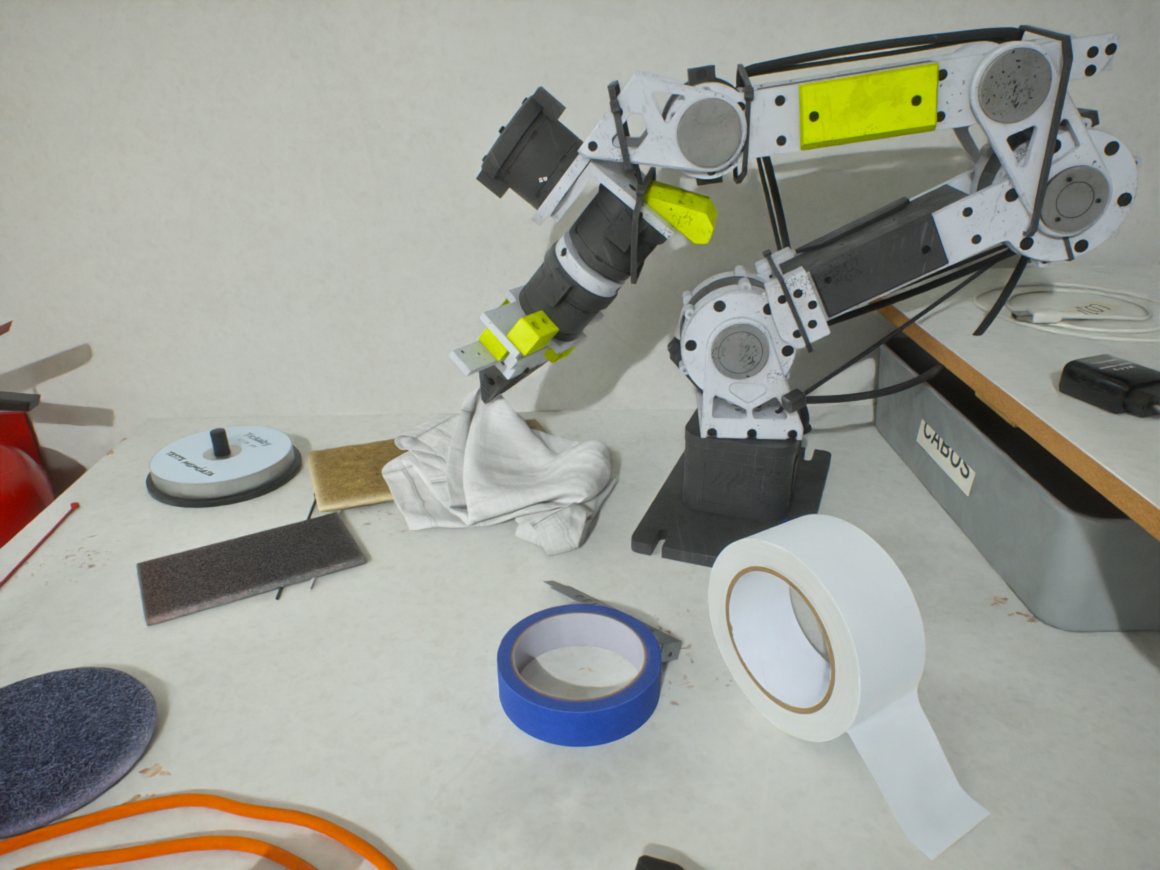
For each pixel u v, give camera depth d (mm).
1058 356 576
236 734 469
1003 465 574
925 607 566
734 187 781
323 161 763
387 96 739
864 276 570
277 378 856
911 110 522
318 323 831
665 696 491
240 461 733
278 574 596
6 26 710
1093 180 527
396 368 854
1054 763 444
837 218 796
